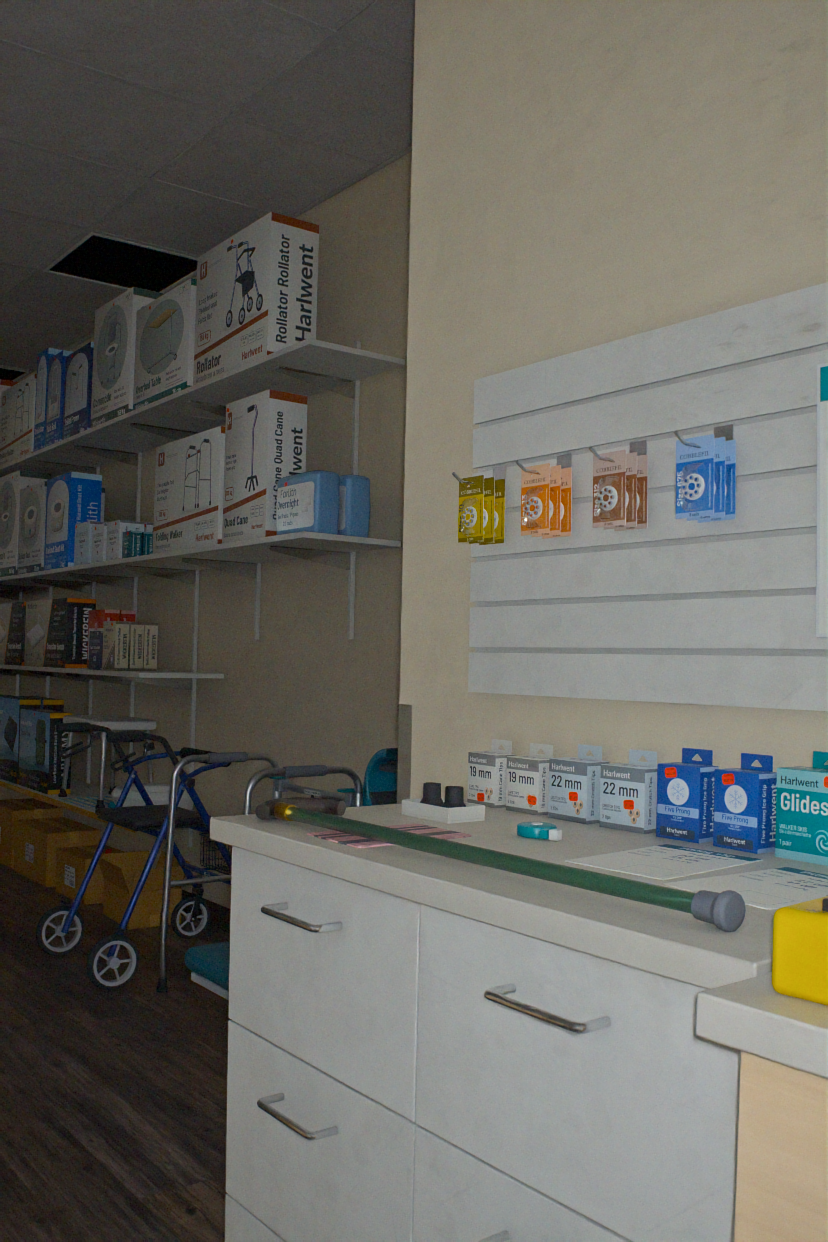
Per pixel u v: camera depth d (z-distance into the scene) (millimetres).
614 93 1691
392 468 3736
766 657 1419
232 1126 1561
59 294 5310
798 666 1381
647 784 1525
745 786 1388
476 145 1954
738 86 1504
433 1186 1200
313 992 1405
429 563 2017
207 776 4718
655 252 1616
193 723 4819
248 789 3327
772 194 1456
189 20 2959
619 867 1257
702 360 1517
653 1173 960
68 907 4104
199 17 2944
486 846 1394
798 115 1426
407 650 2060
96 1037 3225
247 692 4467
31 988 3678
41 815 5829
